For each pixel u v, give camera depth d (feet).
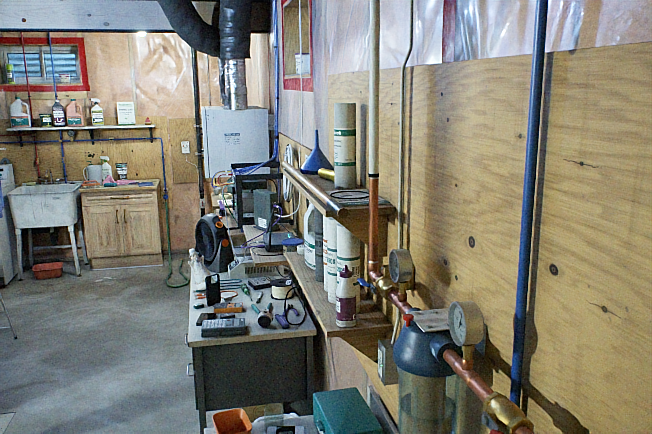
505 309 3.116
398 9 4.756
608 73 2.231
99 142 20.054
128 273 19.295
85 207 18.976
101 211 19.107
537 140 2.654
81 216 20.566
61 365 12.937
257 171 12.857
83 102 19.751
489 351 3.326
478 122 3.295
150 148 20.440
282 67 11.328
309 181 5.641
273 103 13.090
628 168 2.156
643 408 2.153
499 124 3.065
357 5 5.870
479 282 3.398
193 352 8.357
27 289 17.882
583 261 2.445
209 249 11.374
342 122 5.480
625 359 2.231
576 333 2.521
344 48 6.405
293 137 10.362
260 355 8.571
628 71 2.128
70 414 10.987
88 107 19.783
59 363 13.032
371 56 4.176
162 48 19.874
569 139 2.490
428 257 4.163
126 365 12.893
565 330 2.598
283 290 9.719
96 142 20.035
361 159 5.770
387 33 5.005
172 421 10.707
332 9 6.886
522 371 2.982
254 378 8.632
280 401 8.802
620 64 2.166
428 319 3.424
